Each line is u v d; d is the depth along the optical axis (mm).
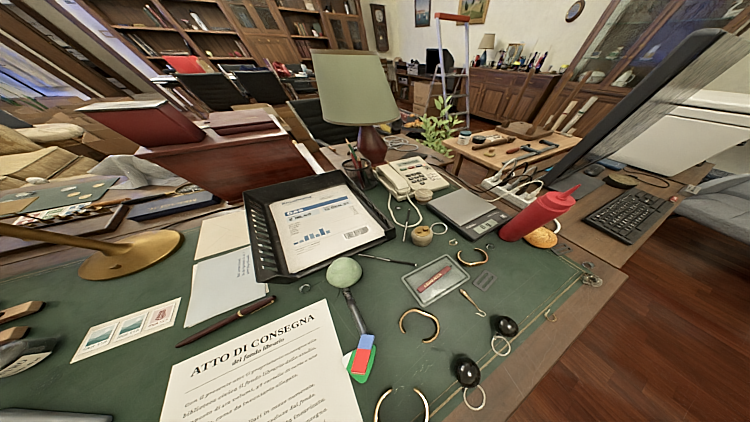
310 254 335
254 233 320
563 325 266
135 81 4182
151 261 317
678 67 231
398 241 374
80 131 1517
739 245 1253
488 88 2695
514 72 2302
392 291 297
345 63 386
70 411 193
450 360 233
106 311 264
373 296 290
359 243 357
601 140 332
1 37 2158
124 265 304
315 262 323
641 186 624
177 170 359
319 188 493
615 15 1738
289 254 334
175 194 498
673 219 1437
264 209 426
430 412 199
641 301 948
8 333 231
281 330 252
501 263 342
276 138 399
